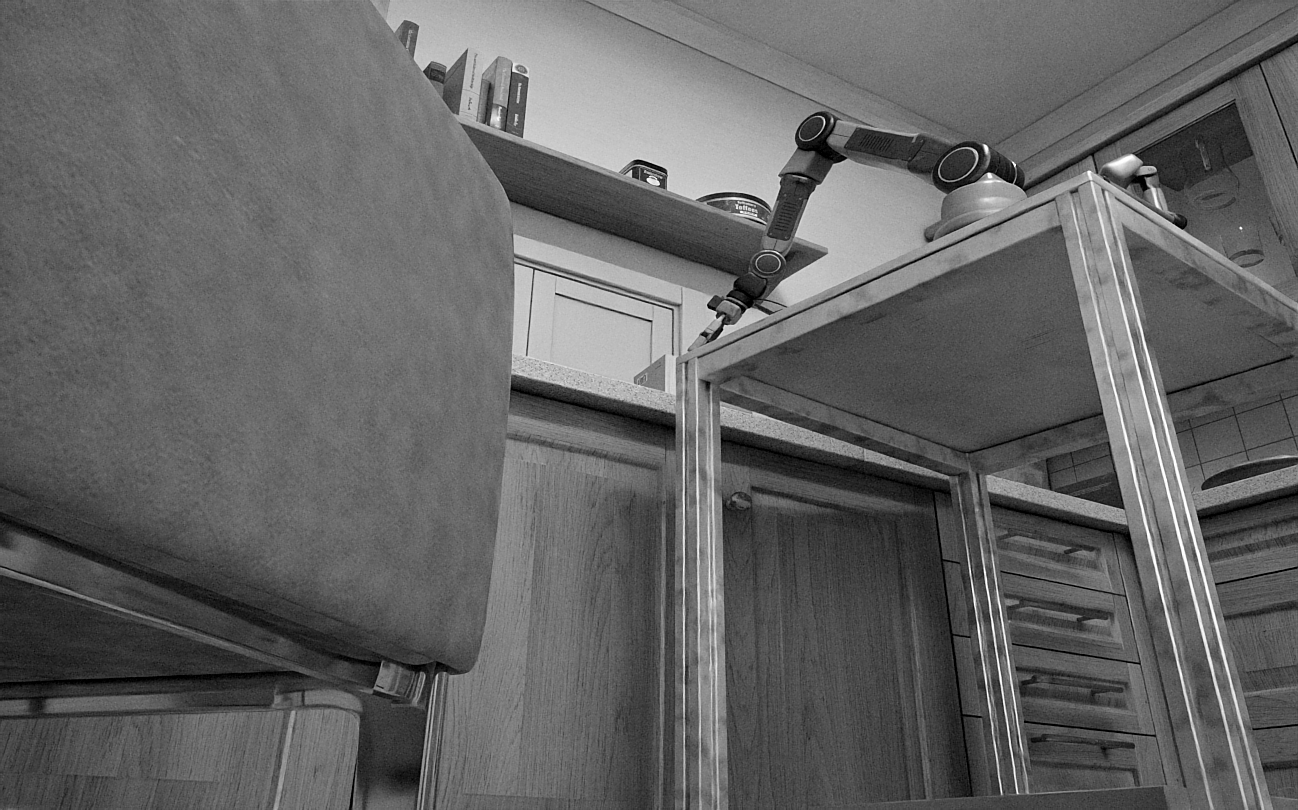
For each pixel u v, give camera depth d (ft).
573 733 4.418
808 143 6.223
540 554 4.697
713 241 8.566
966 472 5.877
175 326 1.438
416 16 8.403
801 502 5.672
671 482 5.242
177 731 3.668
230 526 1.510
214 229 1.535
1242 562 6.382
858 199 10.433
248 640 1.692
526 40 8.942
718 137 9.716
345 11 2.040
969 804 3.499
